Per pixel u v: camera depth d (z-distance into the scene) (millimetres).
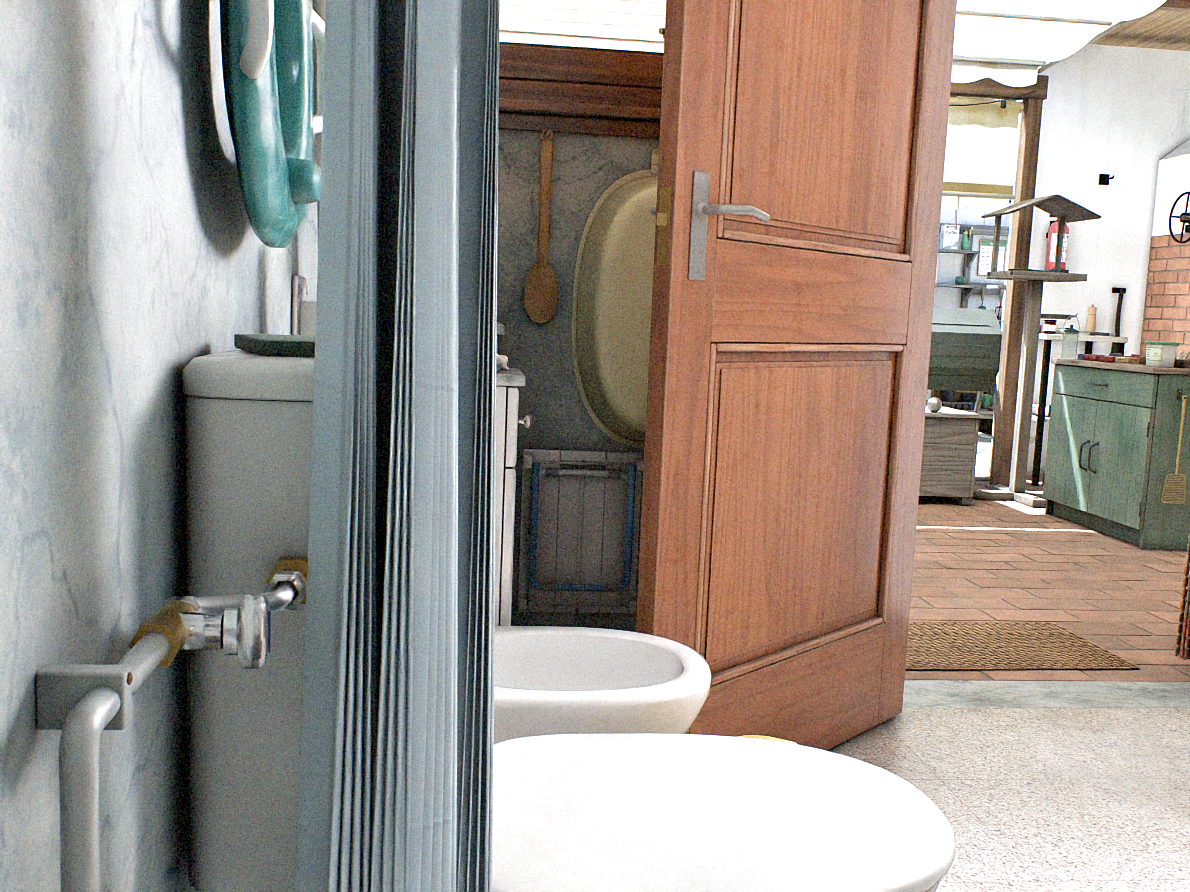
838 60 2091
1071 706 2705
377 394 700
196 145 794
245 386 743
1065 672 2970
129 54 635
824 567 2262
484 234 715
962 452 5594
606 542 2505
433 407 690
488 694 768
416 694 703
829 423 2214
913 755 2358
